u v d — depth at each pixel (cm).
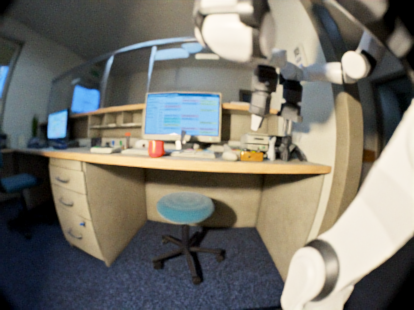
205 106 90.7
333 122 40.3
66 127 100.4
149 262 73.1
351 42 70.8
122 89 295.2
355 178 31.9
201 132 92.2
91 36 125.5
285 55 29.0
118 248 74.2
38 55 72.7
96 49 163.6
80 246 57.6
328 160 44.3
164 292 50.7
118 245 74.9
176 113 91.5
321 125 48.8
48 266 32.6
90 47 151.6
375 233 5.4
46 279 23.0
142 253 80.7
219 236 110.1
